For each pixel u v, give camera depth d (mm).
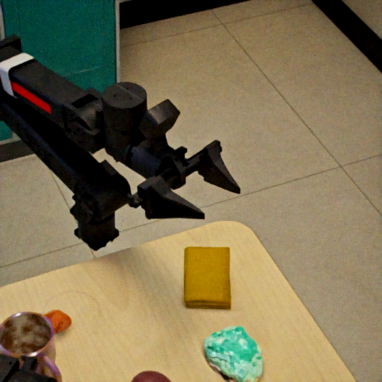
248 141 2904
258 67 3179
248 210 2688
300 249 2589
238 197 2725
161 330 1444
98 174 1504
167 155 1303
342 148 2899
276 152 2873
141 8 3282
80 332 1435
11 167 2773
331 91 3101
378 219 2685
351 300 2467
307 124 2975
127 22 3295
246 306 1485
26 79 1450
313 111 3023
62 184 2731
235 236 1592
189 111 2996
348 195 2751
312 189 2762
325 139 2926
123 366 1394
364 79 3156
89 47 2629
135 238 2591
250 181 2775
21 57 1490
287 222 2661
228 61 3196
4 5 2429
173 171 1315
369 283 2512
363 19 3222
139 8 3278
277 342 1437
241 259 1555
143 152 1320
